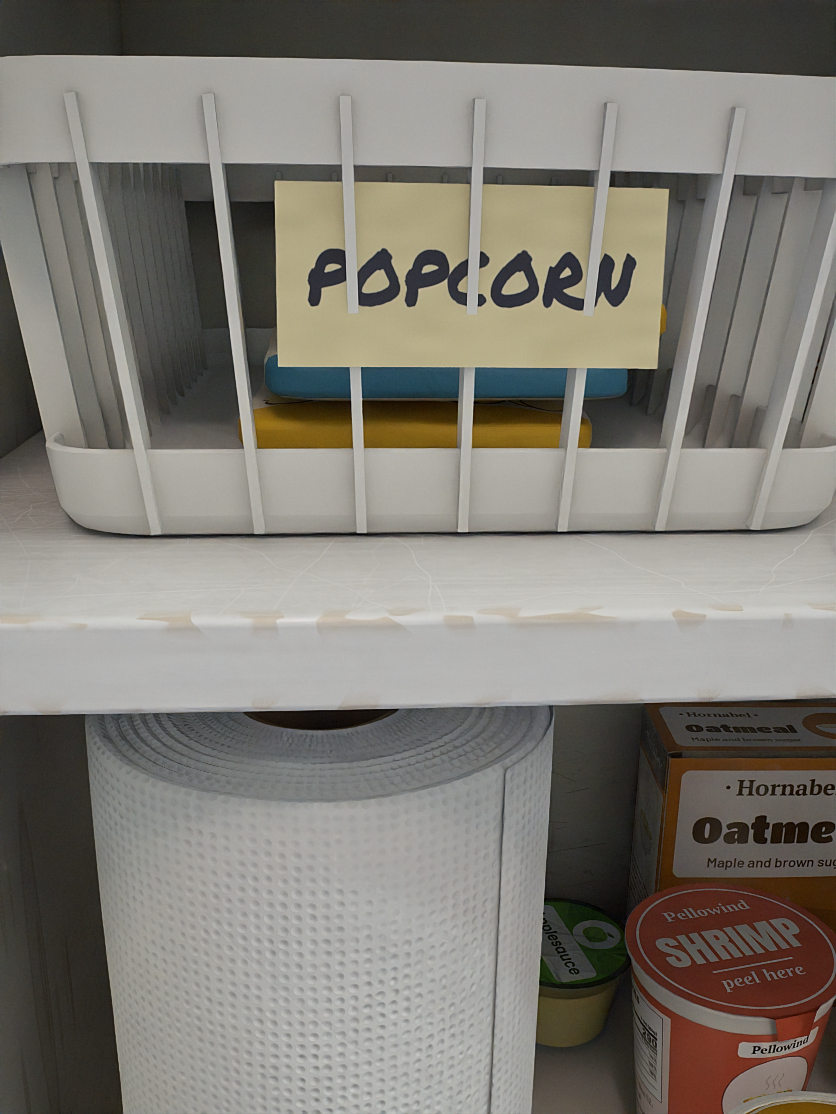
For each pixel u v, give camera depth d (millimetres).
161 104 194
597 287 211
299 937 235
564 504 228
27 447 322
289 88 195
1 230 219
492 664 190
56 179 255
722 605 193
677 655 193
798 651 194
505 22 508
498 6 506
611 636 191
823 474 233
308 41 504
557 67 197
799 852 551
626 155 203
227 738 255
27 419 341
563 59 515
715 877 555
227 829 229
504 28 509
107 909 264
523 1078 286
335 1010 241
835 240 210
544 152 201
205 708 188
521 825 254
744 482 231
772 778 539
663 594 199
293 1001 239
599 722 614
